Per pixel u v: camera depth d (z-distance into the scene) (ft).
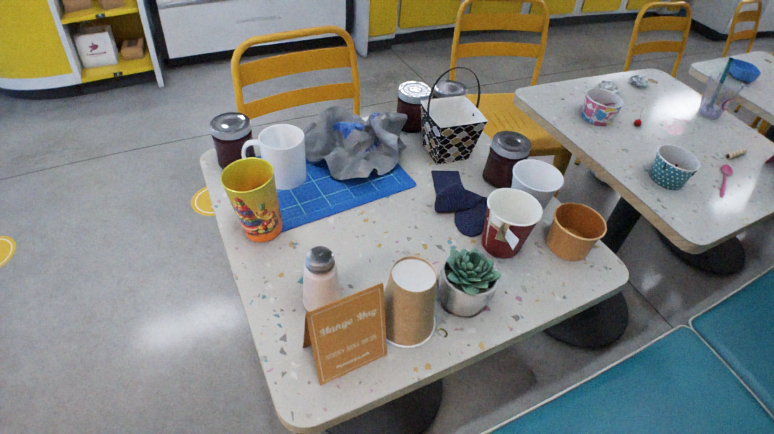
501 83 9.264
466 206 2.673
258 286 2.230
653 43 6.075
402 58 9.818
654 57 11.112
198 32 8.411
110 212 5.855
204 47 8.653
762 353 3.192
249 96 8.234
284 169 2.639
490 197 2.375
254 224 2.317
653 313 5.216
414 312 1.891
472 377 4.515
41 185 6.145
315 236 2.502
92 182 6.263
